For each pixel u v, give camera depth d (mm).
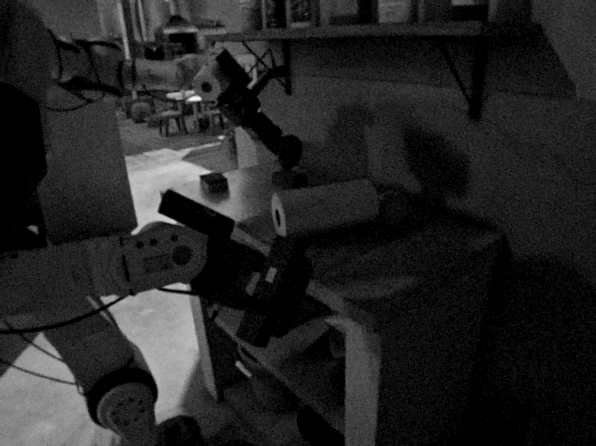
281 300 485
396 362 819
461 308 940
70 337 748
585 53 726
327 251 912
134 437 848
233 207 1167
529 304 960
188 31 11692
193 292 462
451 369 1010
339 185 964
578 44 730
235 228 1041
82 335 764
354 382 861
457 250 892
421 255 880
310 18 1046
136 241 467
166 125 6032
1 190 588
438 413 1044
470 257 871
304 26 1060
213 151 5163
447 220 1032
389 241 943
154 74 961
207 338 1495
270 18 1162
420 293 778
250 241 973
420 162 1083
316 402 1055
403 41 1013
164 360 1847
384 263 857
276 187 1302
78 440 1463
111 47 939
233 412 1575
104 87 935
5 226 630
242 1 1225
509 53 831
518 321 995
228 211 1142
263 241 968
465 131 961
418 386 918
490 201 964
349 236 973
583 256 835
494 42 848
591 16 699
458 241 929
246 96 994
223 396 1627
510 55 831
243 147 1719
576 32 726
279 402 1459
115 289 467
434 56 963
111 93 949
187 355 1874
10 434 1480
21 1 513
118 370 829
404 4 830
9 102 537
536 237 903
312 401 1066
